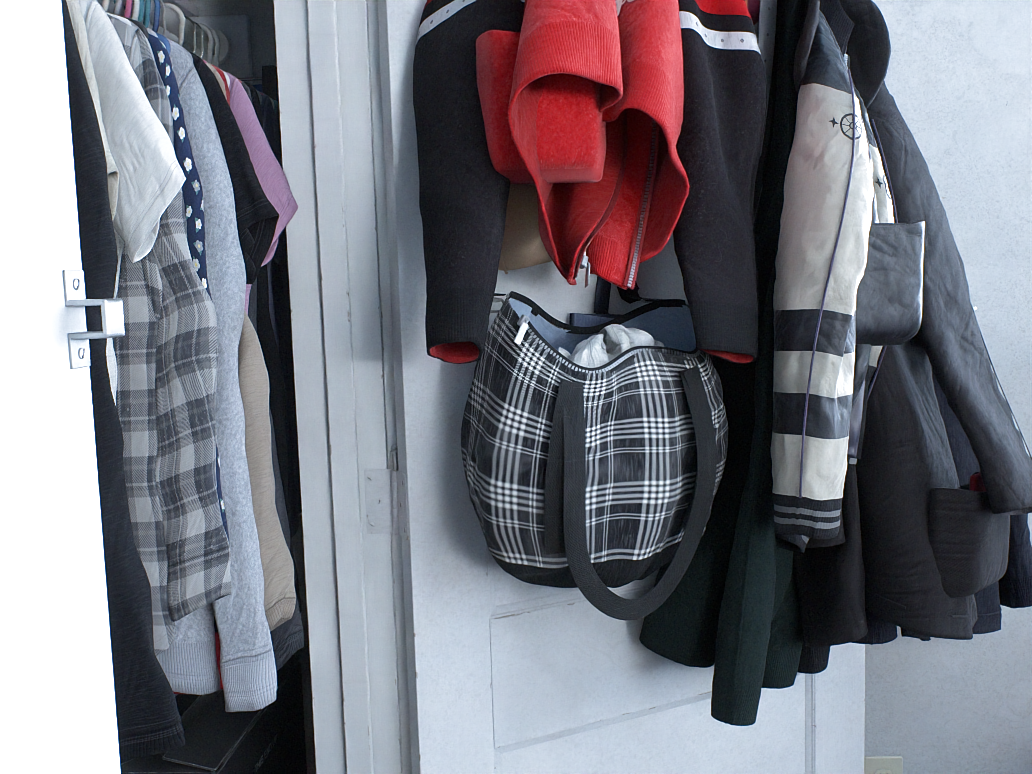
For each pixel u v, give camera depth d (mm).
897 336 1254
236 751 1474
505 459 1149
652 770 1523
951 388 1306
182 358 1003
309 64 1289
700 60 1227
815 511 1189
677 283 1472
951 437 1478
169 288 999
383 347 1329
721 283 1182
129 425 1014
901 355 1411
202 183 1087
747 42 1247
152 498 1021
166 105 983
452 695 1351
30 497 447
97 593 506
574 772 1460
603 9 1027
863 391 1326
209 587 1033
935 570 1329
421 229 1277
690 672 1530
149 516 1023
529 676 1402
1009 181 1717
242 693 1148
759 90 1255
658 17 1096
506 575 1383
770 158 1384
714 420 1256
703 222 1195
